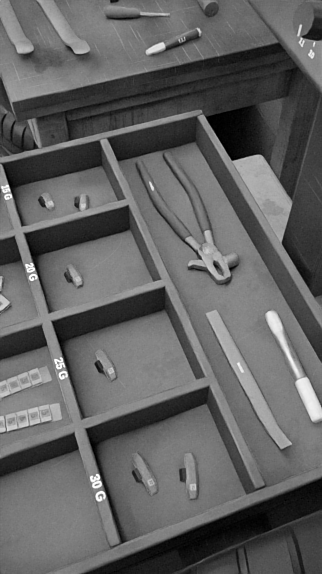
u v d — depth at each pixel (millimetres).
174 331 714
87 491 610
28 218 804
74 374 680
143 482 611
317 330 675
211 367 634
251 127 1637
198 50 950
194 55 942
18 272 756
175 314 678
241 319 725
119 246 781
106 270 760
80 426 595
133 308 702
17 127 1471
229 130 1794
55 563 572
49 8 984
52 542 582
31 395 665
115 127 1069
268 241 734
